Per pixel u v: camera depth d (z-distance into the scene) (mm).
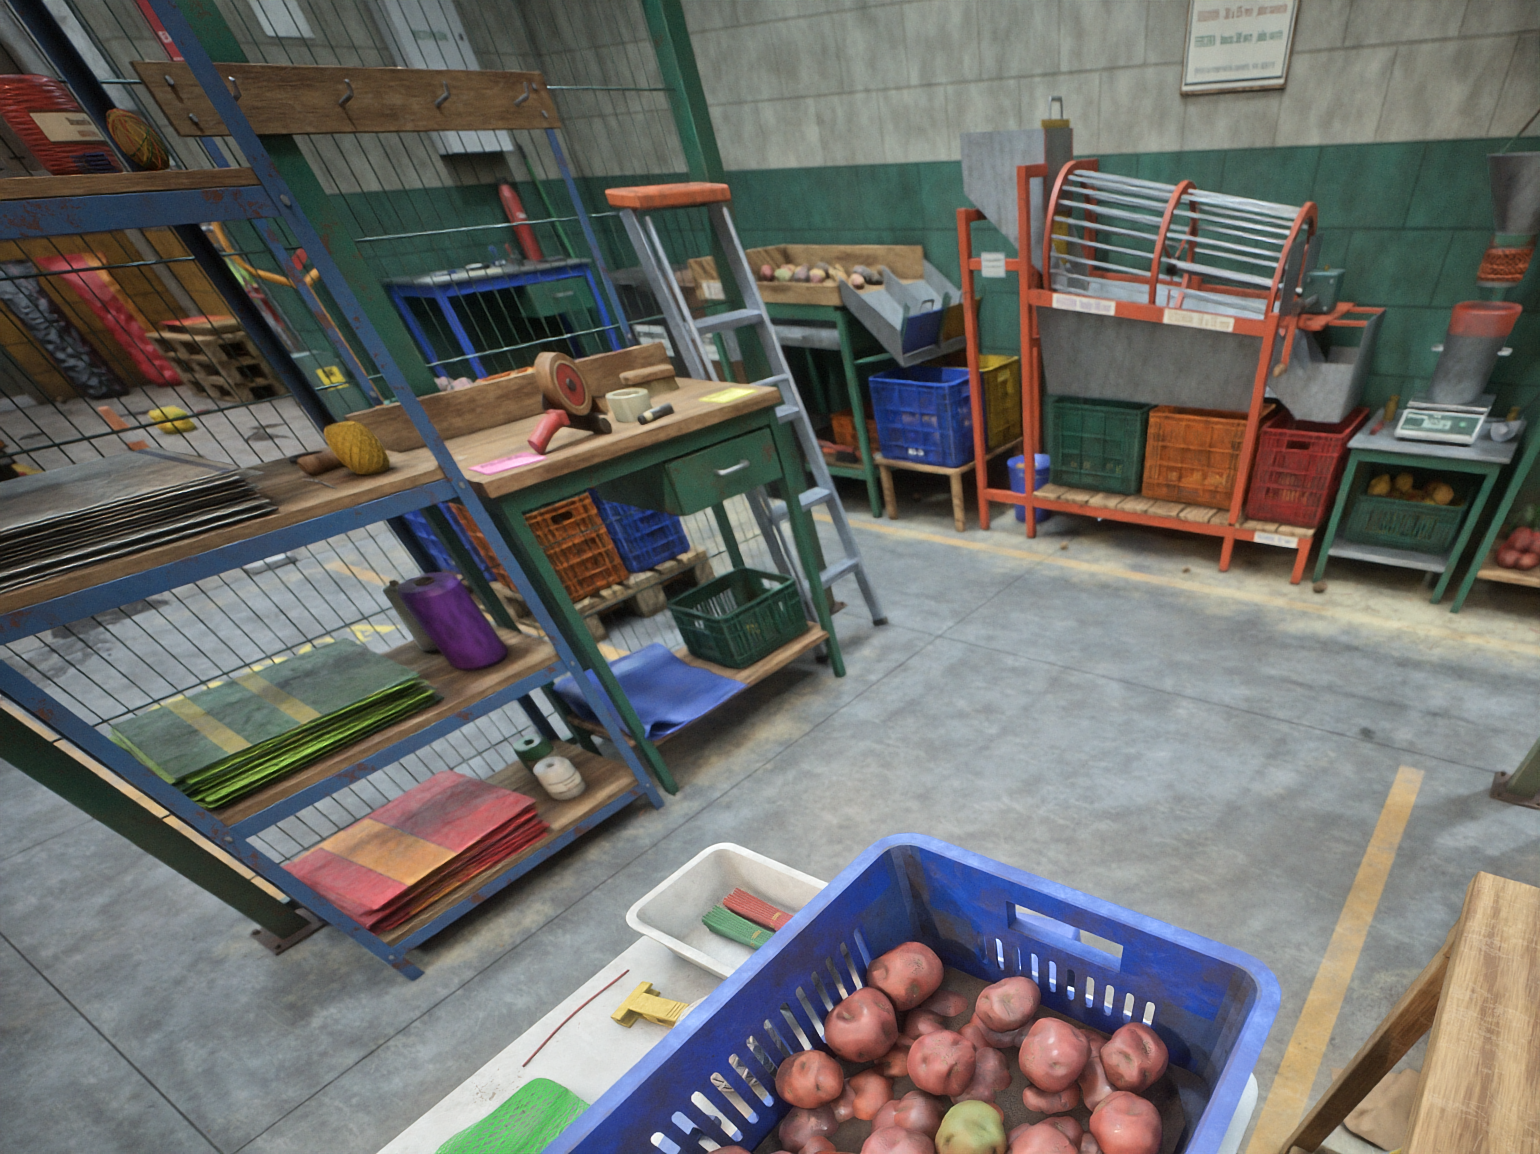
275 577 3380
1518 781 1927
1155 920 458
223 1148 1389
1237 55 2329
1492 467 2377
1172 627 2710
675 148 3412
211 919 1823
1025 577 3067
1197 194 2449
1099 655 2584
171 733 1326
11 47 1055
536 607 1567
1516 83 2106
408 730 1455
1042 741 2228
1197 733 2228
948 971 617
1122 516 3071
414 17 2957
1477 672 2413
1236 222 2338
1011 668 2543
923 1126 493
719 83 3124
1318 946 1634
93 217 923
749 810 2047
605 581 2763
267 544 1177
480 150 3284
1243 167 2515
